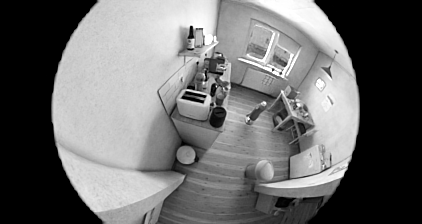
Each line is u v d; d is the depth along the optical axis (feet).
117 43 0.444
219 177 3.631
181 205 2.412
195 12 1.542
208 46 2.605
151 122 1.683
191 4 1.140
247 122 5.868
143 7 0.372
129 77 0.869
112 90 0.649
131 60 0.785
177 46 1.725
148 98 1.431
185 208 2.315
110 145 0.660
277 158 4.156
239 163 4.137
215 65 3.758
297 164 2.882
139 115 1.277
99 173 0.251
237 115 6.253
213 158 4.298
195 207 2.421
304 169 2.072
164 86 1.817
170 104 2.348
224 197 2.870
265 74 6.408
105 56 0.380
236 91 8.024
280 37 3.641
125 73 0.776
